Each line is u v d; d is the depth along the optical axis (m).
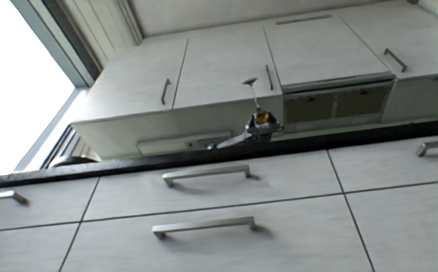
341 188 0.537
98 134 1.413
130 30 2.026
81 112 1.391
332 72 1.351
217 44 1.780
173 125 1.393
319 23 1.816
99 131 1.396
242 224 0.469
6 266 0.500
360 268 0.417
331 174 0.555
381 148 0.587
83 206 0.580
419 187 0.505
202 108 1.314
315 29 1.753
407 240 0.437
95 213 0.563
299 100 1.325
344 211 0.491
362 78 1.255
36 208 0.594
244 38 1.793
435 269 0.401
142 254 0.482
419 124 0.599
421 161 0.548
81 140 1.869
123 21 1.969
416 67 1.283
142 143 1.461
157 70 1.621
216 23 2.072
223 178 0.587
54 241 0.526
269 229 0.485
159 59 1.731
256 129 0.923
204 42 1.833
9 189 0.649
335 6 2.019
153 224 0.525
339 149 0.602
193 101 1.325
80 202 0.590
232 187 0.566
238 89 1.349
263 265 0.440
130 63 1.748
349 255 0.433
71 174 0.636
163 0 1.921
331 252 0.441
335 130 1.483
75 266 0.482
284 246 0.459
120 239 0.510
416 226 0.452
